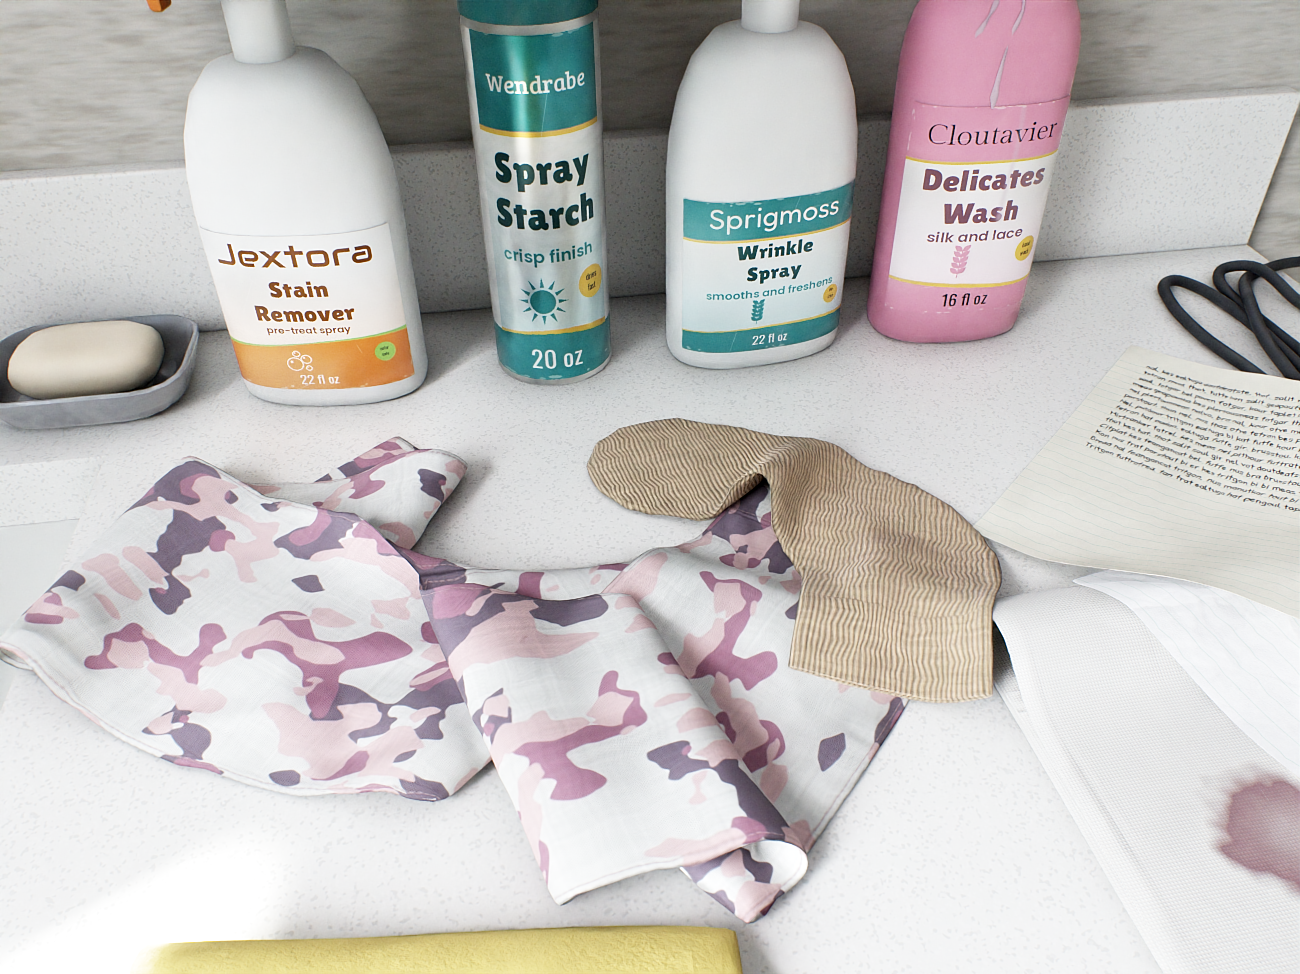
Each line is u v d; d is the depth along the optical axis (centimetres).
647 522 49.5
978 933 33.6
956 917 34.1
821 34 50.8
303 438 55.0
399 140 60.0
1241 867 34.7
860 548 46.4
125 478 52.6
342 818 37.3
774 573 45.7
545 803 34.9
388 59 57.3
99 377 55.2
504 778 36.2
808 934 33.7
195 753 39.0
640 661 39.1
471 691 38.1
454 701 39.3
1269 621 41.4
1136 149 65.1
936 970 32.7
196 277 61.4
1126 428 54.6
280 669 41.1
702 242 54.7
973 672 40.4
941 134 53.7
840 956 33.1
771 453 51.9
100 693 41.0
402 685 41.4
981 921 34.0
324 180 49.5
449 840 36.5
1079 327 62.7
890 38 60.5
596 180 53.1
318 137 48.2
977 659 40.5
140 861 36.0
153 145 58.3
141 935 34.0
